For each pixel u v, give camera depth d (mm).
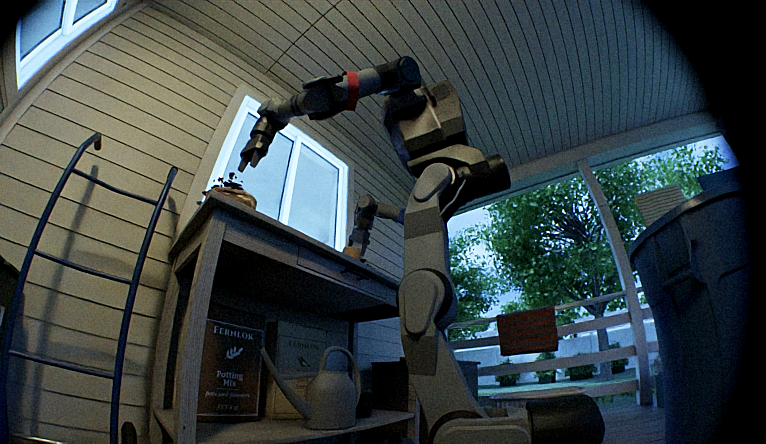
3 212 448
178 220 1020
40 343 526
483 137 2051
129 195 690
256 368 894
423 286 593
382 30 1272
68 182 659
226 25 1184
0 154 411
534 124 1775
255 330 931
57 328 587
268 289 1053
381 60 1495
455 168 692
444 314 587
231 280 1100
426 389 561
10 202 468
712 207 294
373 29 1271
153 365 831
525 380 10121
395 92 733
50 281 588
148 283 880
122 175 839
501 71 1401
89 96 700
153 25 922
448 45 1308
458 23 1137
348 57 1488
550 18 887
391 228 2407
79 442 539
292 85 1715
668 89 819
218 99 1256
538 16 910
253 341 910
